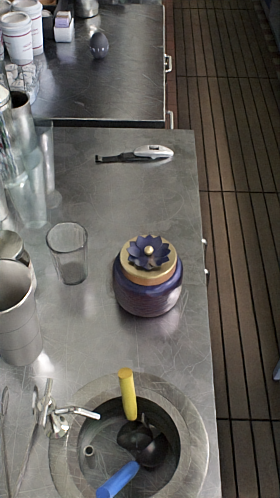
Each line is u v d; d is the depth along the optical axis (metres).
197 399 0.691
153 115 1.202
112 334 0.767
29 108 1.029
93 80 1.323
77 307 0.803
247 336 1.791
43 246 0.898
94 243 0.903
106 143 1.121
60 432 0.650
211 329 1.813
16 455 0.638
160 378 0.713
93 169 1.055
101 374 0.719
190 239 0.909
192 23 3.715
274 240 2.129
